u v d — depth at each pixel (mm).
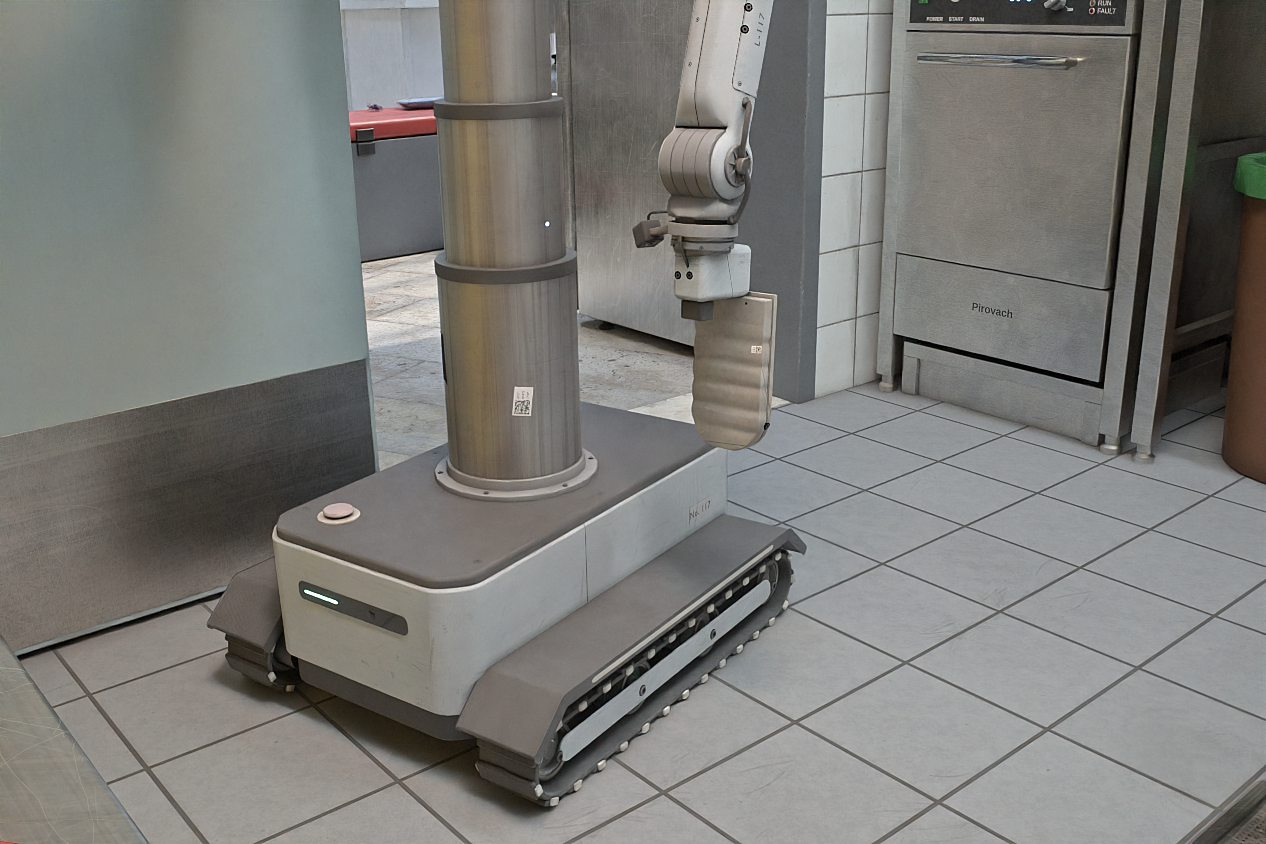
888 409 2449
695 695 1458
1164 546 1822
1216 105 2204
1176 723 1379
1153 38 1953
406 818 1245
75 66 1422
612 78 2782
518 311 1352
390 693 1305
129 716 1430
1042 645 1553
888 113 2452
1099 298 2124
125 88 1465
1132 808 1236
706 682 1486
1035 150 2142
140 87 1476
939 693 1451
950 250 2328
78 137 1444
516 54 1286
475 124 1297
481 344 1366
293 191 1636
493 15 1268
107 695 1475
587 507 1386
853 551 1828
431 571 1237
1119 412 2151
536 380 1384
